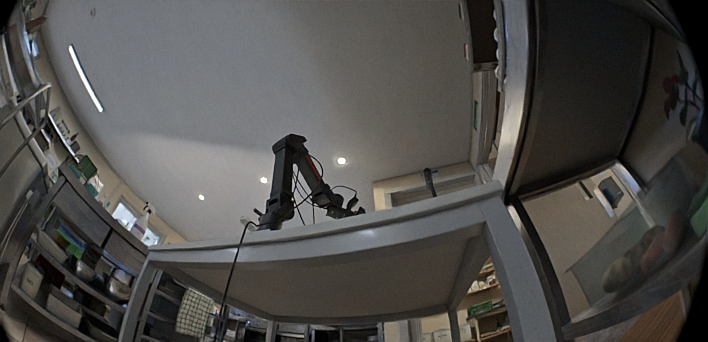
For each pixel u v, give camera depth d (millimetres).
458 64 1353
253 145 1962
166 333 934
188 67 1355
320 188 793
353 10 1145
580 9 111
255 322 2387
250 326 2359
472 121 1691
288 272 535
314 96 1620
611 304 78
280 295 737
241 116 1735
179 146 1951
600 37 122
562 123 279
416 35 1240
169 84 1434
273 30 1234
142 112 1596
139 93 1434
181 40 1172
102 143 1829
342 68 1455
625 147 243
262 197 2504
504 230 253
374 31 1247
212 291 813
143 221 924
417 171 2152
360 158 2055
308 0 1091
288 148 696
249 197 2515
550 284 235
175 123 1740
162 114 1648
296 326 2239
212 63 1365
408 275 538
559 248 917
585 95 219
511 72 243
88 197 540
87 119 1488
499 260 236
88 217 515
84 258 663
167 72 1348
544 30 161
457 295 612
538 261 282
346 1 1099
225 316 1324
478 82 1319
